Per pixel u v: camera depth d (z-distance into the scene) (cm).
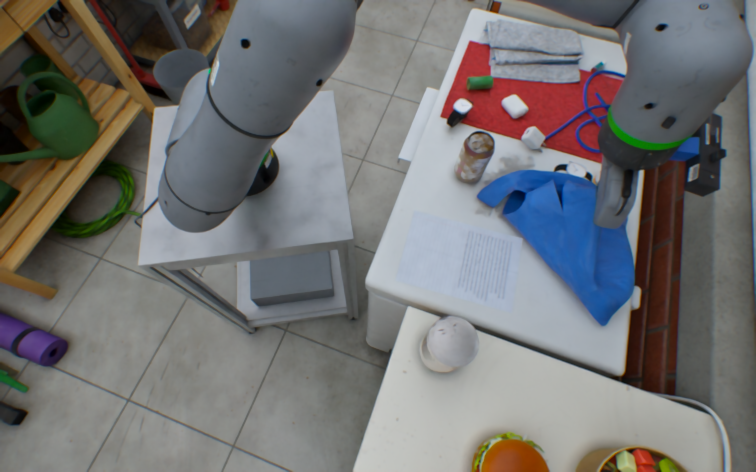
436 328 58.8
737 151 85.9
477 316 75.4
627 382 92.0
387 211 180.4
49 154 154.6
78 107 156.0
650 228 103.9
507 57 100.0
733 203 80.6
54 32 168.7
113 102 174.9
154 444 141.1
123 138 196.1
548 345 73.5
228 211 61.6
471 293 77.2
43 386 148.7
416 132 95.6
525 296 77.1
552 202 74.9
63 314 159.9
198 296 104.7
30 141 165.9
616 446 62.1
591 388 65.6
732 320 70.7
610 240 75.7
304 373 151.4
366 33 228.0
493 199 82.8
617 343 73.6
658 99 43.4
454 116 89.6
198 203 56.4
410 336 68.8
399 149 194.7
